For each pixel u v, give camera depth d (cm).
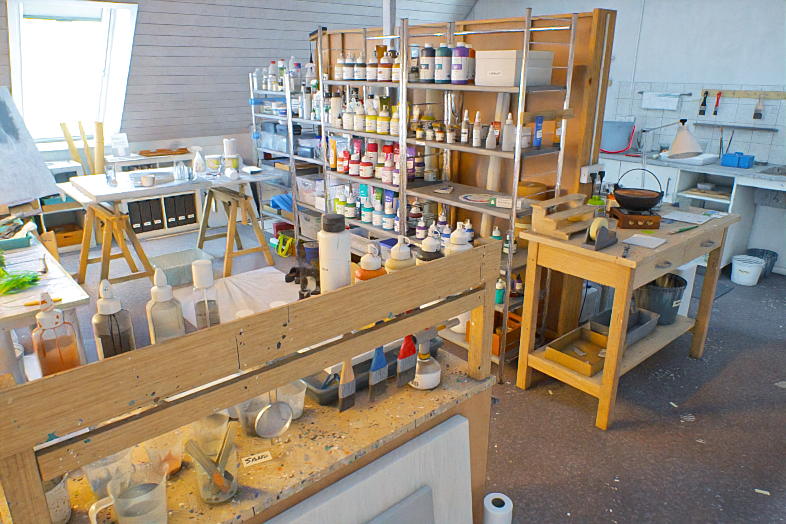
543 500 225.3
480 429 155.2
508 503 155.9
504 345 299.6
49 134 545.7
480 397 151.1
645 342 307.3
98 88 526.6
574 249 254.8
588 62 284.3
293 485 113.1
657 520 215.6
